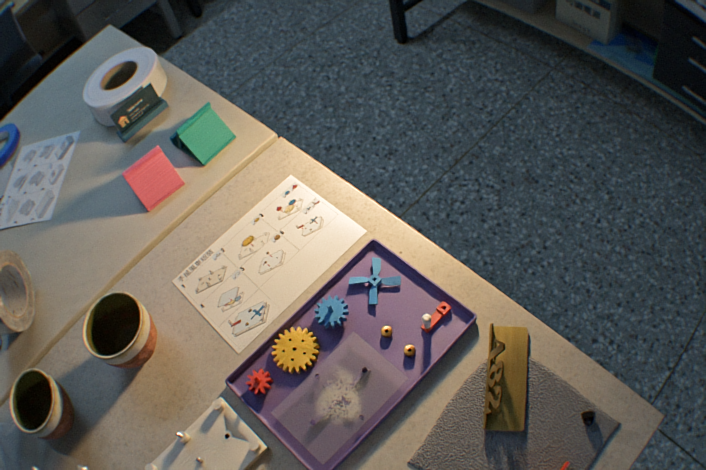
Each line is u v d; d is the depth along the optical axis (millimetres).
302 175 778
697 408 1204
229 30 2323
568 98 1806
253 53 2196
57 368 681
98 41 1097
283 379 625
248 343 658
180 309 698
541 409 561
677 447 1166
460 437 561
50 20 2314
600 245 1504
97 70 936
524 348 595
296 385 619
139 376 657
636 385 1282
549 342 599
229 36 2297
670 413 1220
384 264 681
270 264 710
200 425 605
